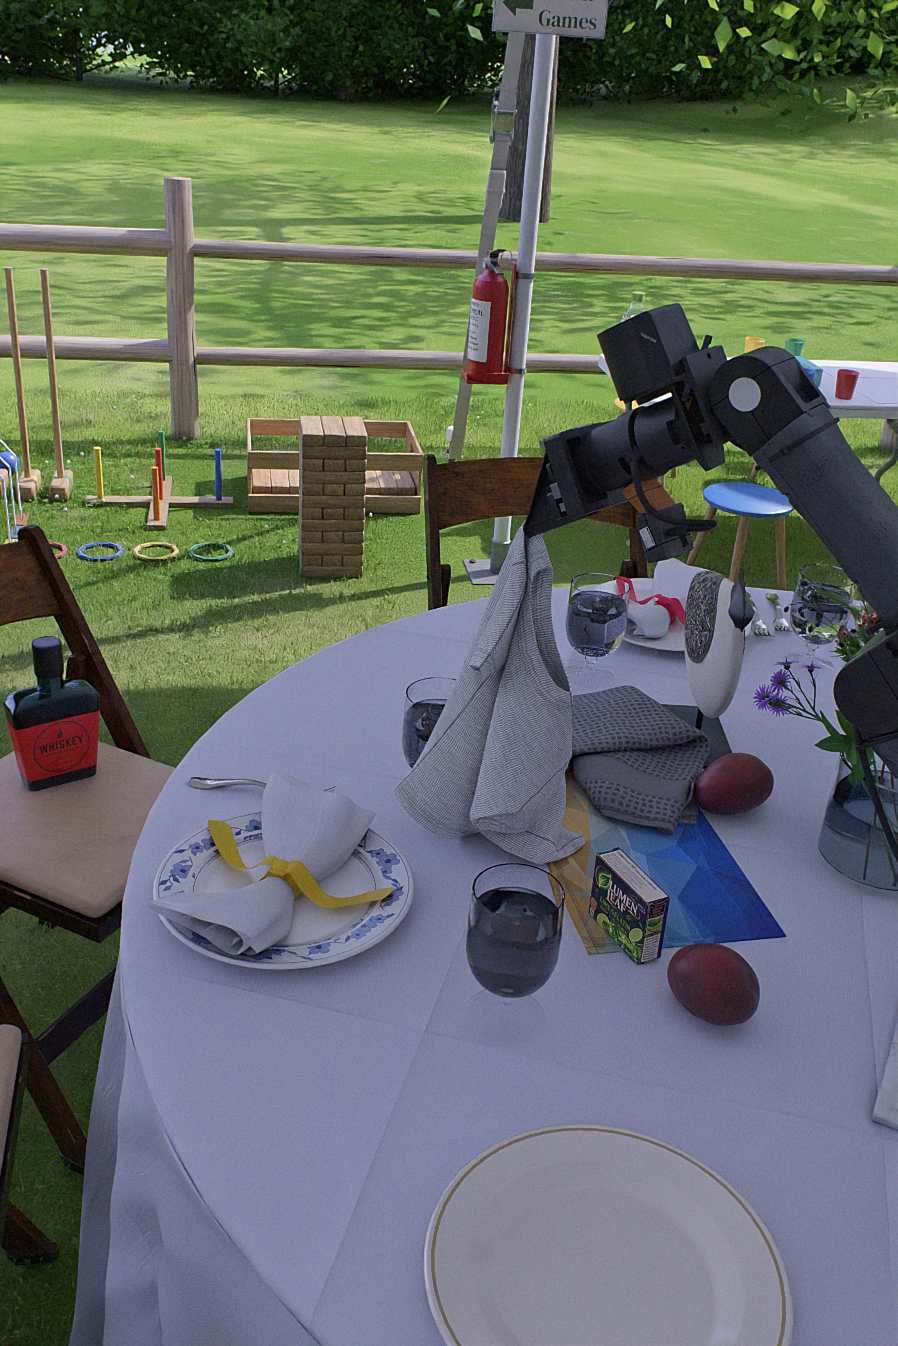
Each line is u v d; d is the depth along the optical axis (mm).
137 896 1214
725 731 1582
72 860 1744
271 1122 977
